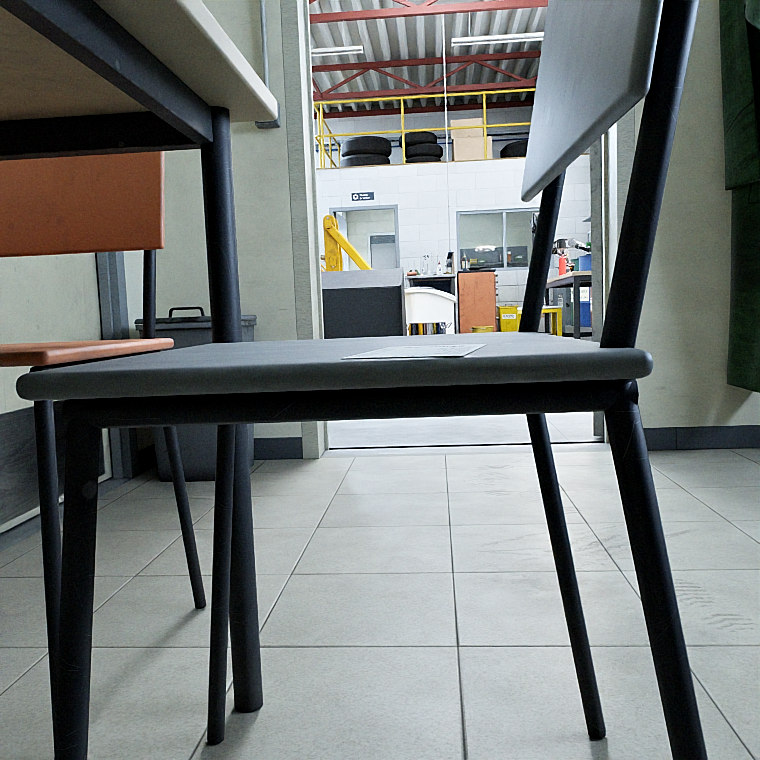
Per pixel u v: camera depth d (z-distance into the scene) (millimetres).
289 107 2373
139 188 1119
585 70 511
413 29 10923
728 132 2205
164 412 427
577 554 1426
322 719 880
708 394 2361
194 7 591
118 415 429
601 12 483
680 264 2327
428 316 8201
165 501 1975
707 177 2295
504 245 11564
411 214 11605
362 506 1844
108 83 740
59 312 1986
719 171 2291
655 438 2388
